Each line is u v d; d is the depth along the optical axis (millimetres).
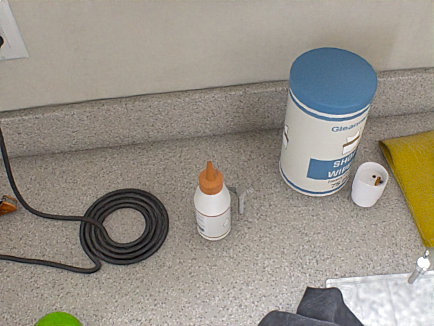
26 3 560
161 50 646
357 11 632
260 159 738
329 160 624
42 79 658
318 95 554
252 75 703
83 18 590
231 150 750
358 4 623
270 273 623
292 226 665
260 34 645
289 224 667
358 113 562
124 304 601
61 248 652
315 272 621
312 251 640
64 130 716
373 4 625
